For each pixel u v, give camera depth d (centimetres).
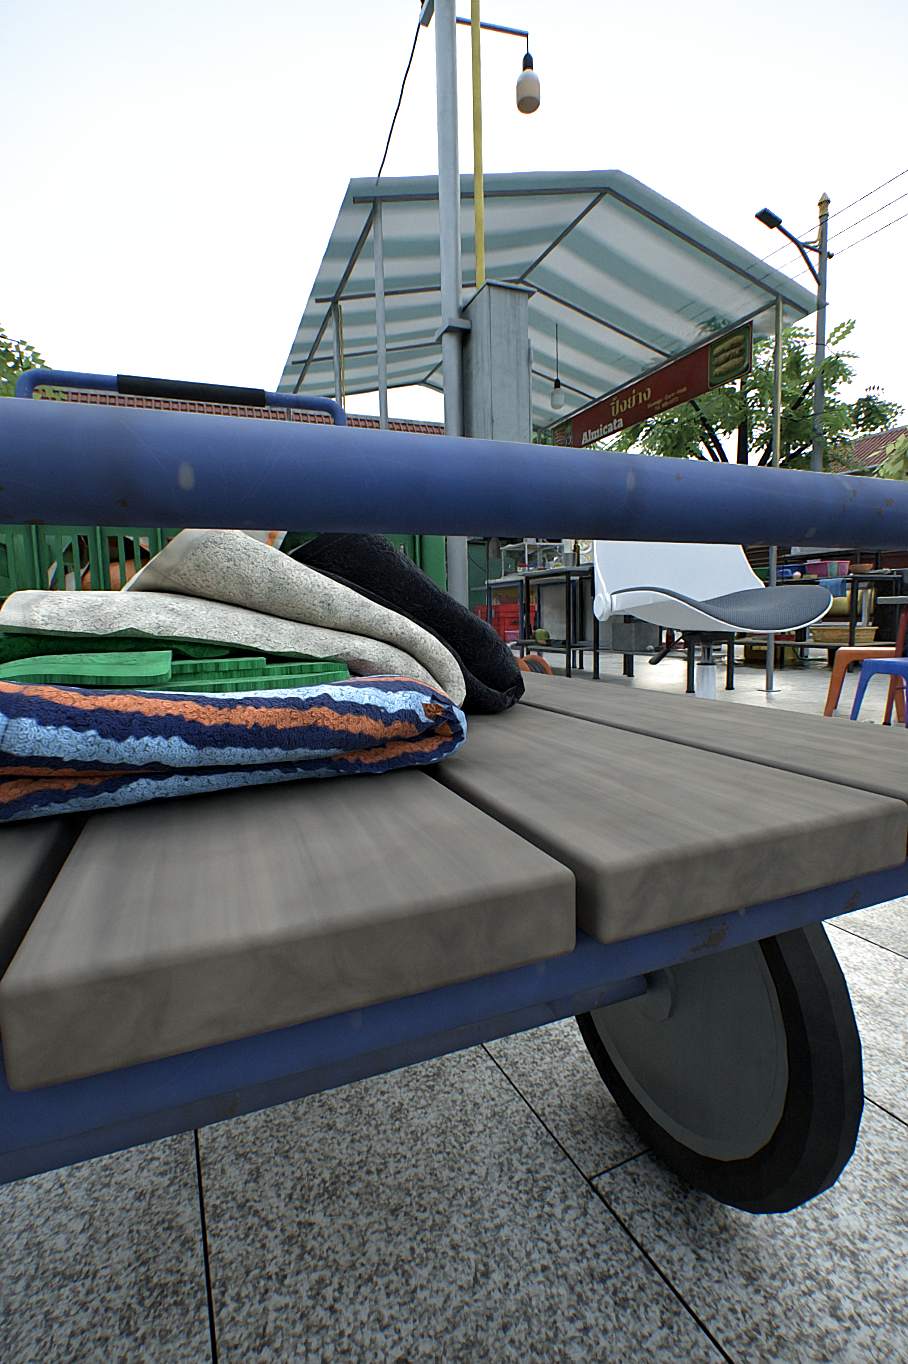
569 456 14.4
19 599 25.2
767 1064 43.8
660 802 20.3
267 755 21.1
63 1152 36.6
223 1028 12.2
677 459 15.8
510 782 23.2
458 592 237.7
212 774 21.2
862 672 222.7
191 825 19.0
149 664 24.6
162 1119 38.7
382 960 13.4
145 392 116.5
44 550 47.2
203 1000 12.0
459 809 20.1
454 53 218.6
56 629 24.9
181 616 27.7
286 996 12.7
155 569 29.9
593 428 521.3
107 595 28.1
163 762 19.4
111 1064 11.5
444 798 21.3
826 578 481.2
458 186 224.0
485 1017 16.6
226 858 16.3
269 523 12.5
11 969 11.3
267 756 21.2
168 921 12.9
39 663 23.4
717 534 16.6
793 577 511.0
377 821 19.1
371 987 13.3
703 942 19.2
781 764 25.2
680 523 15.8
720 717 36.2
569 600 464.8
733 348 383.9
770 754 26.6
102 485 10.9
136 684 23.8
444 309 227.7
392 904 13.6
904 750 26.8
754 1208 45.3
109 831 18.6
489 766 25.7
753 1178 44.2
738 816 18.7
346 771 23.7
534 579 532.8
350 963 13.1
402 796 21.7
